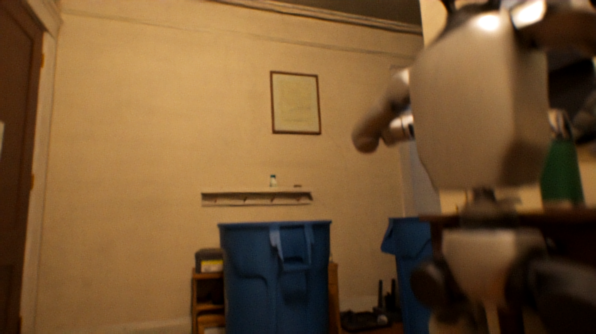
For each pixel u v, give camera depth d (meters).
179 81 2.517
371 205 2.834
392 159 2.968
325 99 2.863
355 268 2.701
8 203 1.720
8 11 1.680
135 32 2.477
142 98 2.418
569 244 0.649
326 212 2.703
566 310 0.431
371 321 2.439
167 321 2.230
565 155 0.712
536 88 0.510
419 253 1.861
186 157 2.445
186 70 2.545
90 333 2.085
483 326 0.624
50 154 2.191
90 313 2.119
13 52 1.748
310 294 1.471
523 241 0.493
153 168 2.366
